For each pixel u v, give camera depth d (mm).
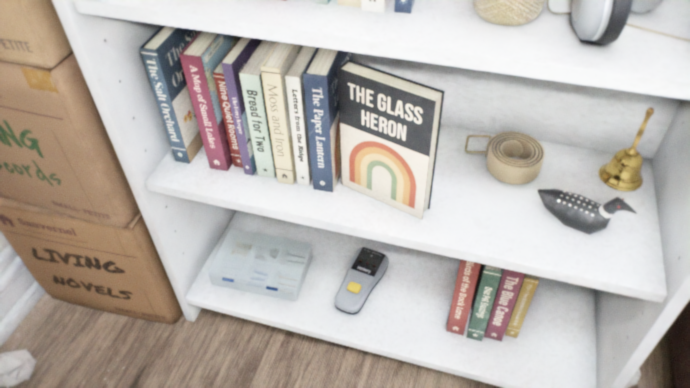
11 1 638
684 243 692
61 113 752
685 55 546
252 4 642
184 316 1164
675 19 595
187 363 1089
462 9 622
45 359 1103
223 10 634
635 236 780
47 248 1040
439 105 689
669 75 523
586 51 555
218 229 1180
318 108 745
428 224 805
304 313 1060
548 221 803
